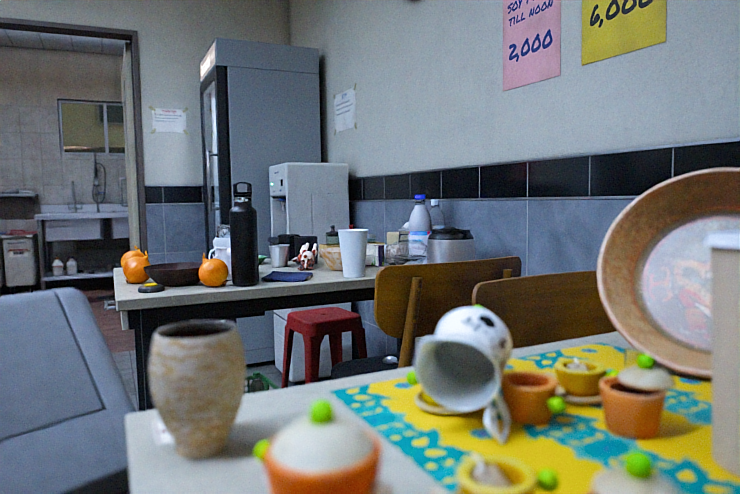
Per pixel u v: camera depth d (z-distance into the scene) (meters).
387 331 1.375
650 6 1.318
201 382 0.454
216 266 1.422
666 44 1.288
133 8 3.391
